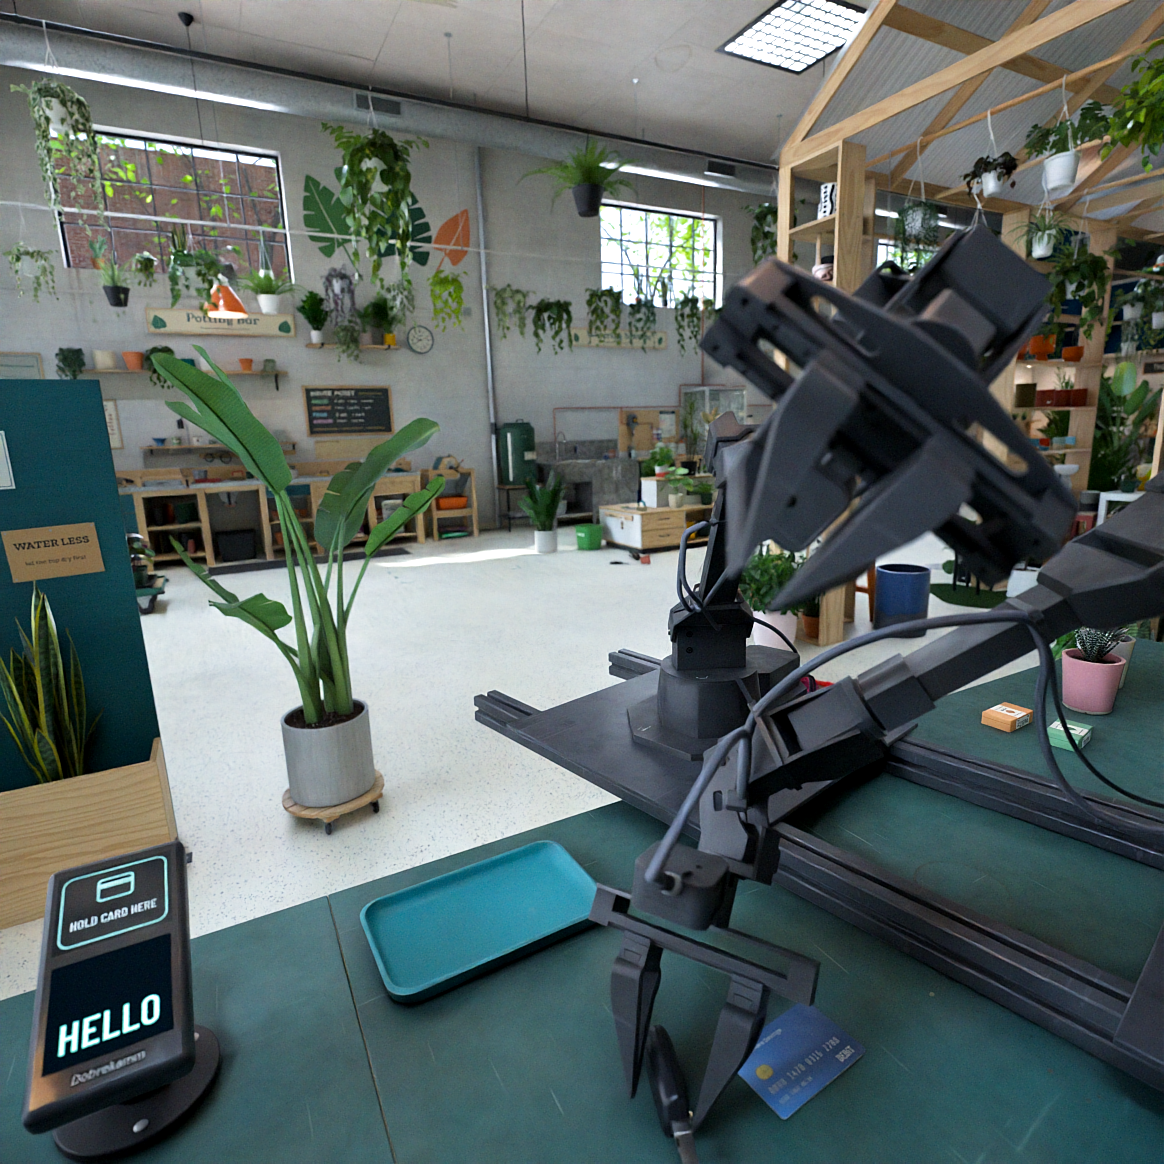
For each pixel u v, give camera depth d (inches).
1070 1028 18.65
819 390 8.78
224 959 22.77
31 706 75.33
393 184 185.34
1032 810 28.76
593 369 397.40
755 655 39.16
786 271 10.11
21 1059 19.28
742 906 24.49
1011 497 9.47
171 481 286.50
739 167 391.17
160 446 297.98
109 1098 15.21
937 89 121.71
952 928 20.92
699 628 33.57
